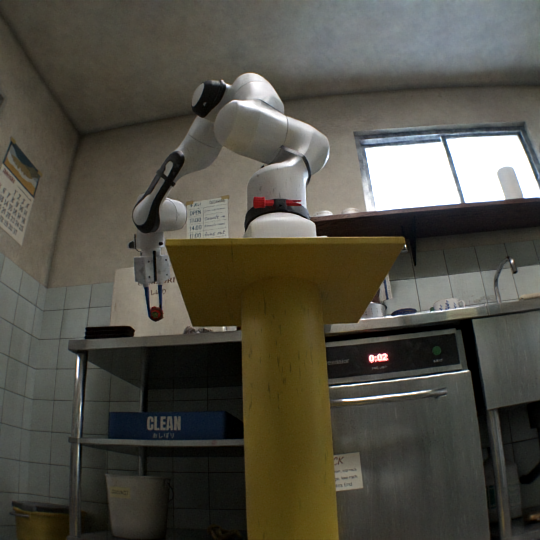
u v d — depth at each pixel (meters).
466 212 1.893
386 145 2.440
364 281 0.768
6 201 1.927
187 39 2.149
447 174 2.317
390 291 1.841
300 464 0.605
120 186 2.456
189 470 1.744
